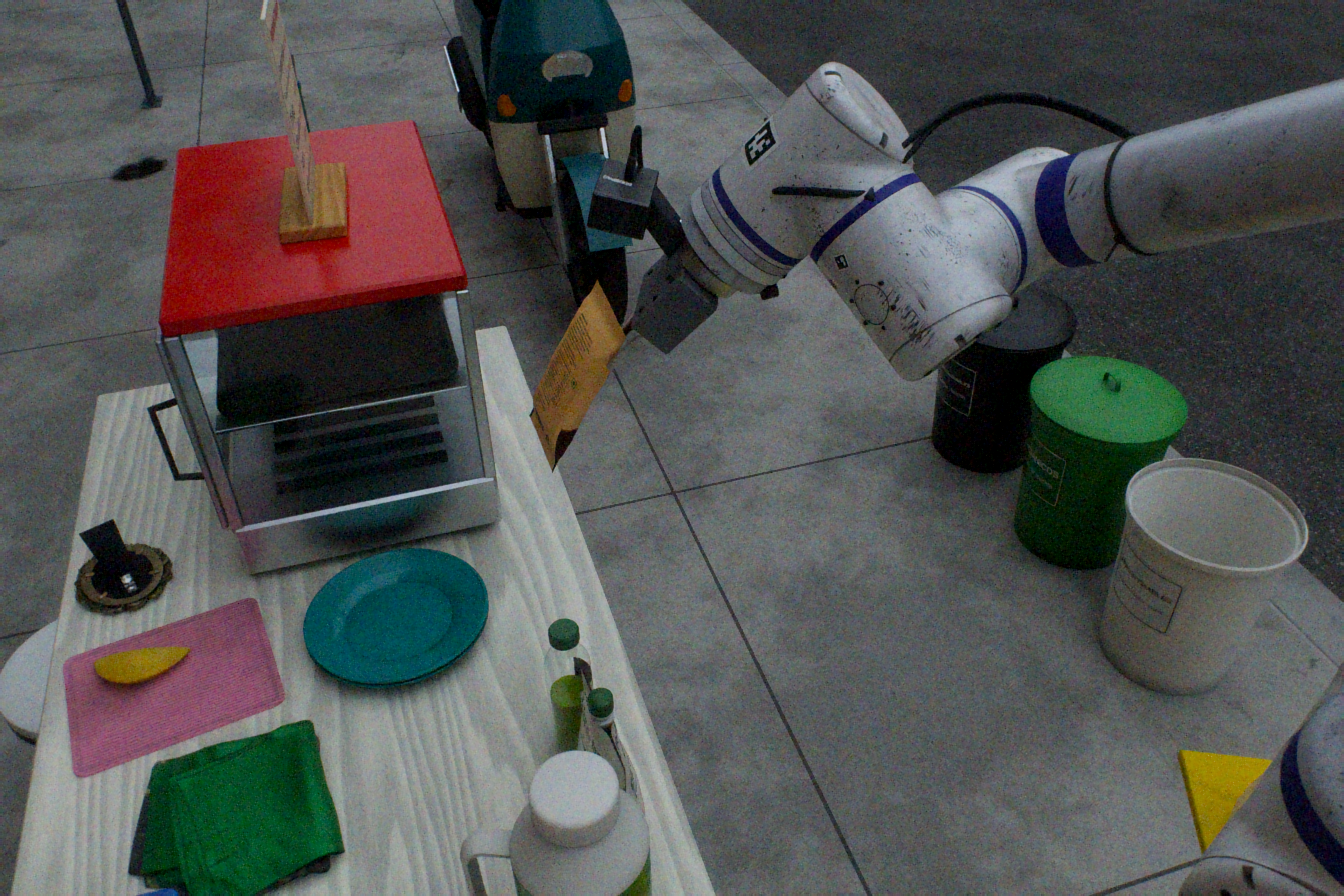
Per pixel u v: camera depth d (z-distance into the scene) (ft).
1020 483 8.051
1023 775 6.541
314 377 4.039
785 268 2.855
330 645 3.842
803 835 6.240
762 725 6.847
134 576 4.148
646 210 2.796
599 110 10.091
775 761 6.636
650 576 7.892
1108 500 7.437
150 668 3.767
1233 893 2.407
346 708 3.718
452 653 3.789
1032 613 7.573
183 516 4.502
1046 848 6.161
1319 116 2.183
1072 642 7.362
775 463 8.900
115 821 3.383
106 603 4.064
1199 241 2.503
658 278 3.042
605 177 2.854
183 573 4.239
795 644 7.370
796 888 5.985
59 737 3.634
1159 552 6.431
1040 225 2.718
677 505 8.502
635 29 17.761
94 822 3.381
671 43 17.195
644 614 7.599
